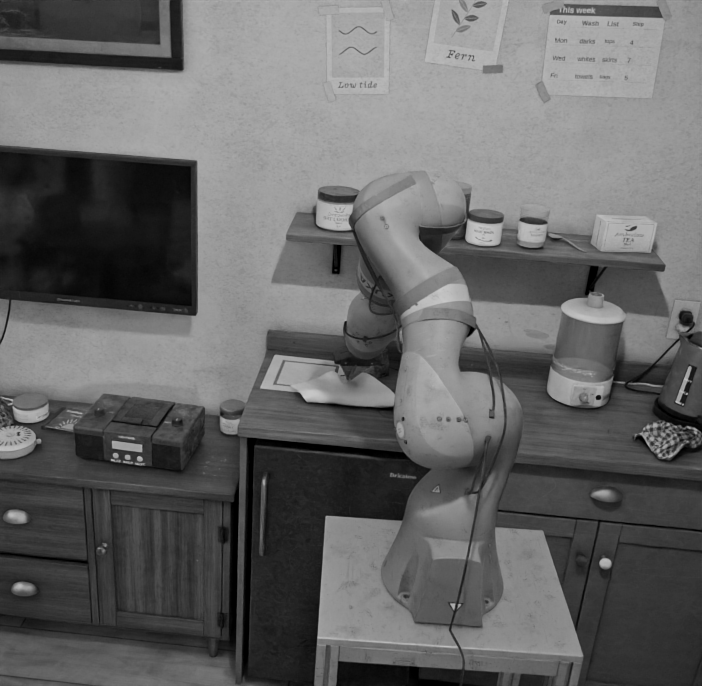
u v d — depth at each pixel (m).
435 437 1.480
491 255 2.166
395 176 1.621
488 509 1.582
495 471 1.566
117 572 2.419
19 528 2.377
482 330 2.482
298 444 2.156
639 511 2.133
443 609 1.580
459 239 2.225
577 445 2.112
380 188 1.605
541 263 2.388
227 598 2.412
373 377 2.270
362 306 1.924
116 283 2.398
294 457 2.141
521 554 1.806
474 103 2.235
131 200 2.299
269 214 2.401
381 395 2.215
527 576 1.741
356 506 2.182
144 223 2.322
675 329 2.424
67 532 2.367
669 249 2.341
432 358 1.519
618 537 2.169
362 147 2.305
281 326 2.533
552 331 2.464
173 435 2.309
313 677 2.420
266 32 2.211
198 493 2.264
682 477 2.052
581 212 2.322
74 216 2.331
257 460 2.154
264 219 2.408
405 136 2.284
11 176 2.302
